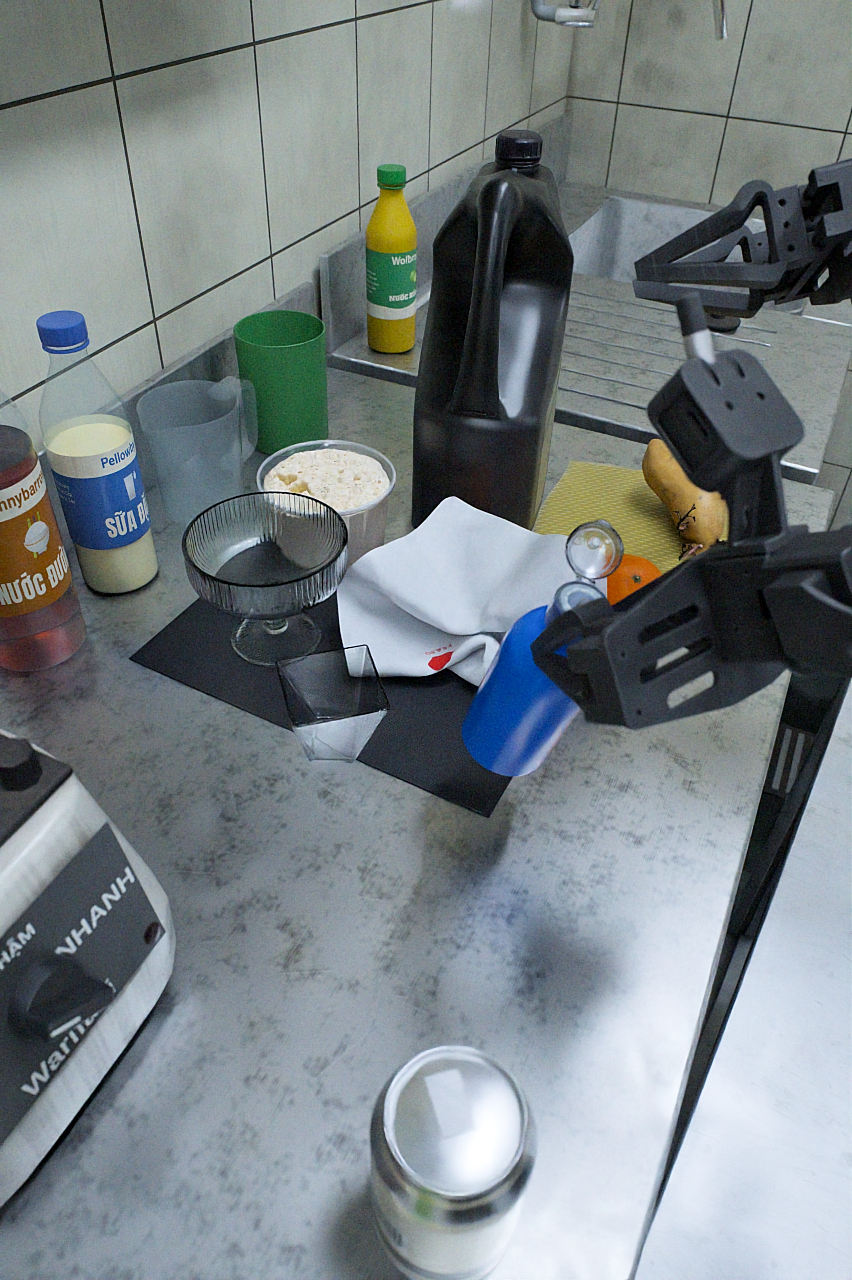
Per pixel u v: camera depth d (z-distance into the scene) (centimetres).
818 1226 52.2
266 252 96.9
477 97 131.8
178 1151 43.8
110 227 75.7
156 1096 45.7
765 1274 50.4
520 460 75.6
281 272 100.6
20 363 71.6
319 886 55.2
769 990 63.3
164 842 57.3
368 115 106.6
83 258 74.1
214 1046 47.7
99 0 67.4
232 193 88.7
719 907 54.7
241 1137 44.3
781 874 70.6
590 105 164.9
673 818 59.7
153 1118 44.9
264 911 53.8
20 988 36.9
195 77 79.1
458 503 73.7
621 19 154.5
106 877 40.9
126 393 81.7
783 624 33.3
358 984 50.5
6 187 65.3
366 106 105.6
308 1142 44.2
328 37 94.7
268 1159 43.6
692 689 68.8
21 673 68.5
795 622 32.8
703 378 34.5
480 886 55.5
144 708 66.1
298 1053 47.5
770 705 67.7
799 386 108.3
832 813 75.1
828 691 191.8
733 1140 55.8
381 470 77.1
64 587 66.5
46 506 62.7
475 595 69.2
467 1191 32.0
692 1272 50.4
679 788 61.6
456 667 68.2
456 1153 33.2
